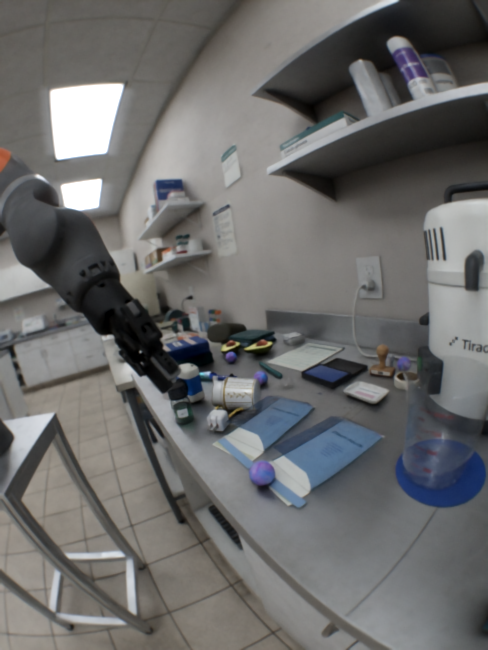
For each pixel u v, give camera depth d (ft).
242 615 1.958
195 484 3.570
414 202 1.779
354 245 2.461
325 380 1.941
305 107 2.157
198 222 5.268
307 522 0.827
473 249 0.838
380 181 1.980
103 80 3.528
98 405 9.072
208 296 5.687
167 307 8.472
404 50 0.771
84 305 1.081
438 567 0.431
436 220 1.006
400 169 1.768
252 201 3.635
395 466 0.987
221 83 3.315
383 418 1.379
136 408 3.254
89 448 6.217
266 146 3.043
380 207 2.079
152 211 5.677
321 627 0.746
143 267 10.559
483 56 0.530
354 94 1.769
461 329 0.982
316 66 1.480
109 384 11.265
